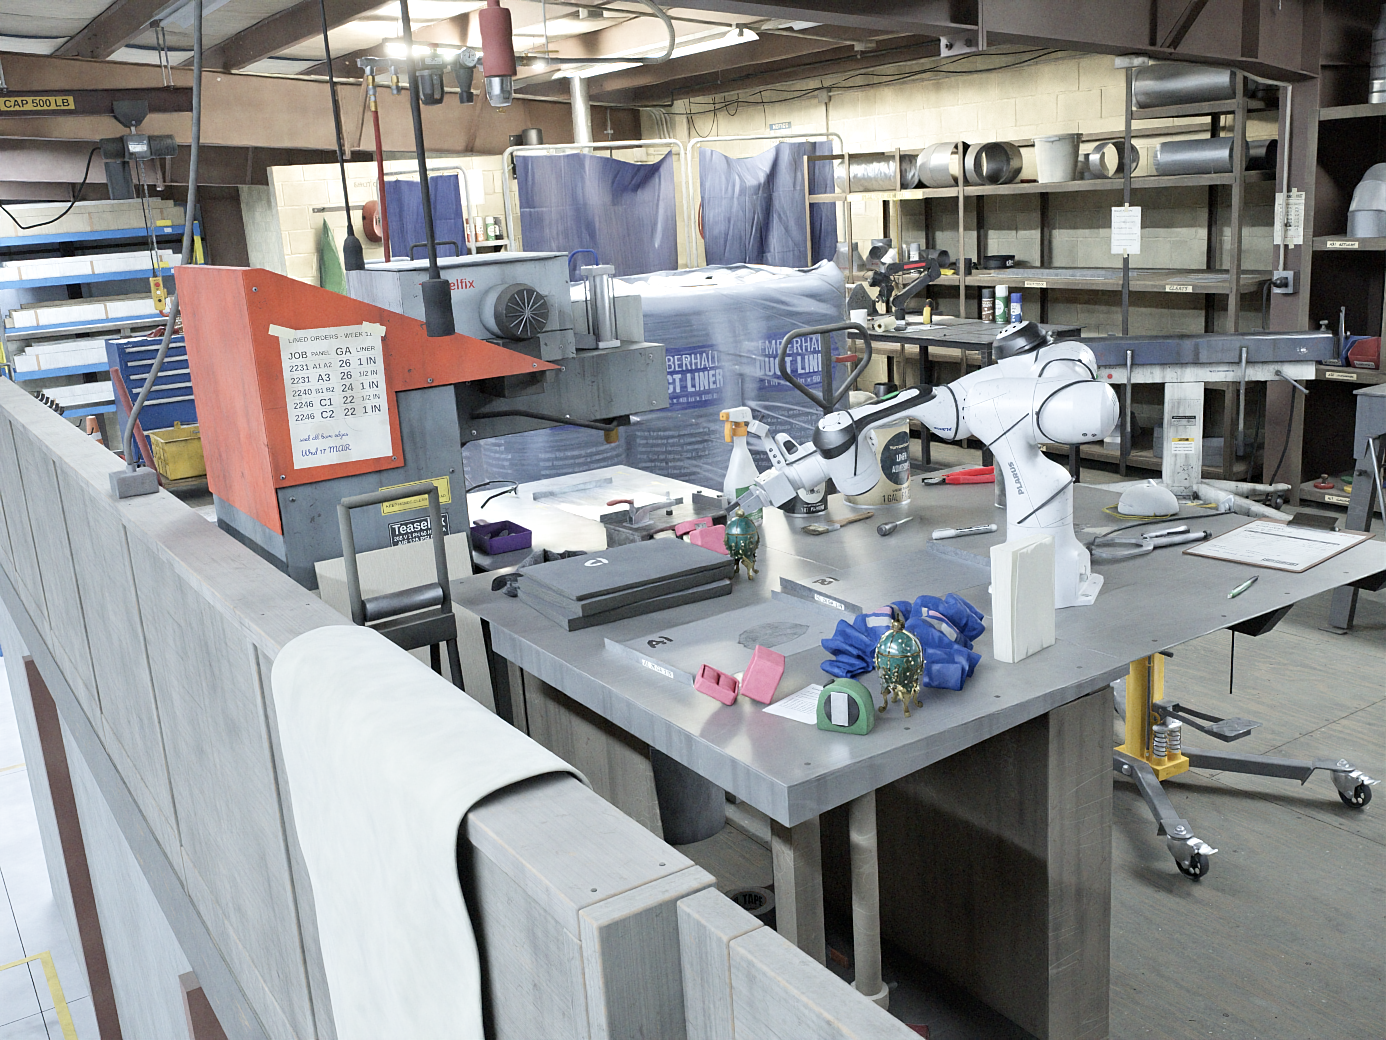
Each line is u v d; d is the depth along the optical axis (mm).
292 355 2661
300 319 2657
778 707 1908
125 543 3261
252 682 2357
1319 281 6596
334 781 1831
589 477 3795
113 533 3448
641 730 1970
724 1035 1245
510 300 2912
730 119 11249
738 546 2514
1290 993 2797
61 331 9219
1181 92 6772
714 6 4480
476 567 3038
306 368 2681
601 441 5040
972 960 2606
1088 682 1948
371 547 2832
